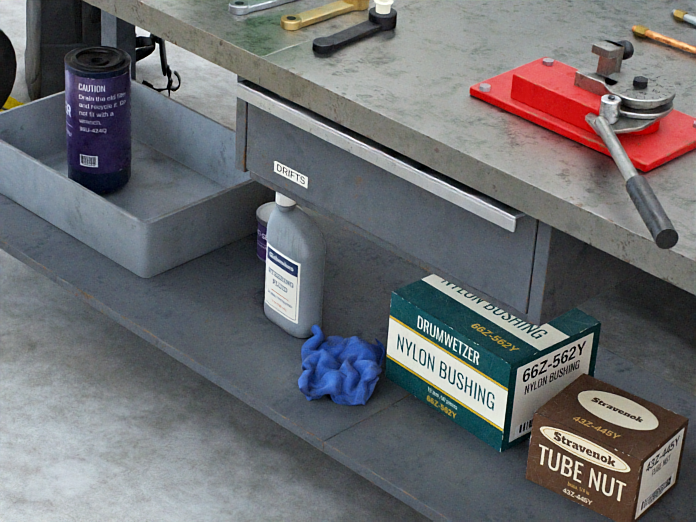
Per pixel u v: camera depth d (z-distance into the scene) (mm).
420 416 2935
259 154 2534
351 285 3267
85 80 3357
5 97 4217
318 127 2384
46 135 3598
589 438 2702
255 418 3288
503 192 2191
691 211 2119
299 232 3026
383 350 3048
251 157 2548
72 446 3188
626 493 2698
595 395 2796
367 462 2823
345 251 3368
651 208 2008
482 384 2845
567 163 2205
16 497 3060
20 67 4488
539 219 2164
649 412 2765
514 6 2614
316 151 2449
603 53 2273
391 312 2961
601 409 2765
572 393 2797
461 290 2959
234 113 4335
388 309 3205
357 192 2419
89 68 3359
